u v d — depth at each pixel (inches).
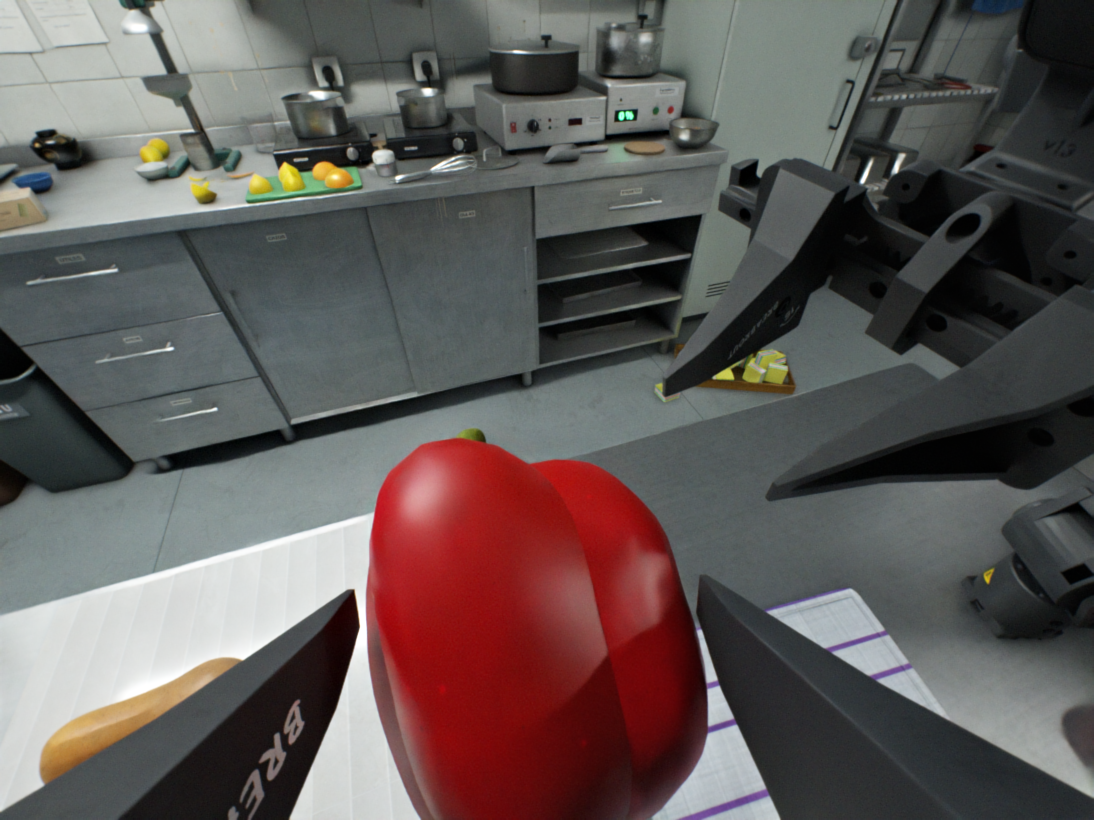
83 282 46.35
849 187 5.62
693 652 3.51
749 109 66.67
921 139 104.37
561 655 3.02
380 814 12.18
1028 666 14.81
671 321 82.73
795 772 2.66
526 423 72.77
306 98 57.77
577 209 59.50
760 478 20.55
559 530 3.45
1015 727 13.58
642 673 3.25
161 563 55.38
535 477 3.76
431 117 58.54
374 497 62.47
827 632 15.55
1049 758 13.01
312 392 65.12
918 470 5.12
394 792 12.52
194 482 64.41
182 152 61.19
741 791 12.49
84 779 1.98
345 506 61.41
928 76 88.55
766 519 18.99
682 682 3.33
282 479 64.77
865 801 2.16
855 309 97.52
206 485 64.02
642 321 85.84
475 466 3.48
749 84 64.21
